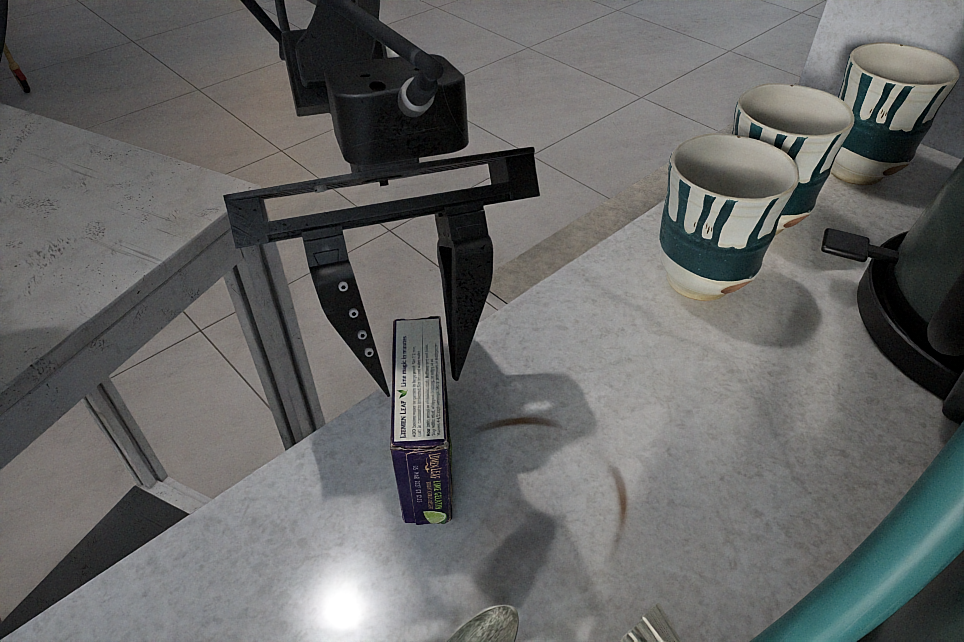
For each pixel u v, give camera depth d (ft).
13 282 1.648
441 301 5.939
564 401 1.407
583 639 1.075
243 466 4.763
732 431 1.355
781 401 1.408
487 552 1.176
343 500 1.246
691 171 1.564
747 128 1.590
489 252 1.104
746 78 8.914
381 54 1.063
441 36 9.817
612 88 8.712
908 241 1.499
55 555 4.303
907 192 1.934
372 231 6.629
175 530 1.204
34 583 4.176
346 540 1.191
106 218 1.828
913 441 1.339
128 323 1.670
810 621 0.765
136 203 1.876
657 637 0.898
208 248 1.839
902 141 1.802
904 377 1.454
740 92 8.643
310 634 1.079
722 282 1.514
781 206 1.390
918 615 0.772
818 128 1.701
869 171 1.882
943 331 1.182
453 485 1.268
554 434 1.349
